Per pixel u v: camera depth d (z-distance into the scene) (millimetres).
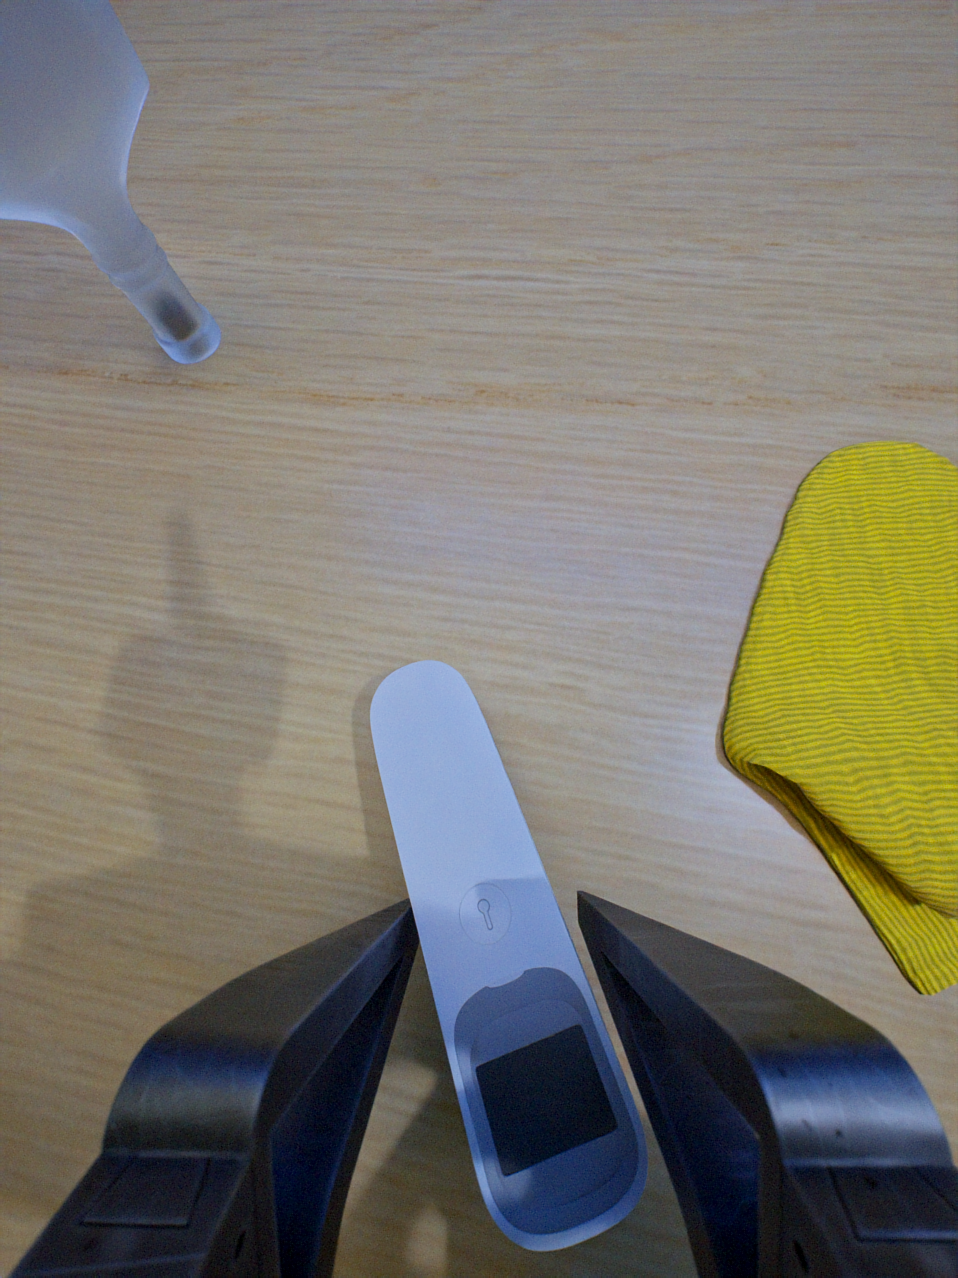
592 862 140
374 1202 123
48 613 175
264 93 244
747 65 222
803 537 157
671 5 238
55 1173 130
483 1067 94
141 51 261
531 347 190
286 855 147
